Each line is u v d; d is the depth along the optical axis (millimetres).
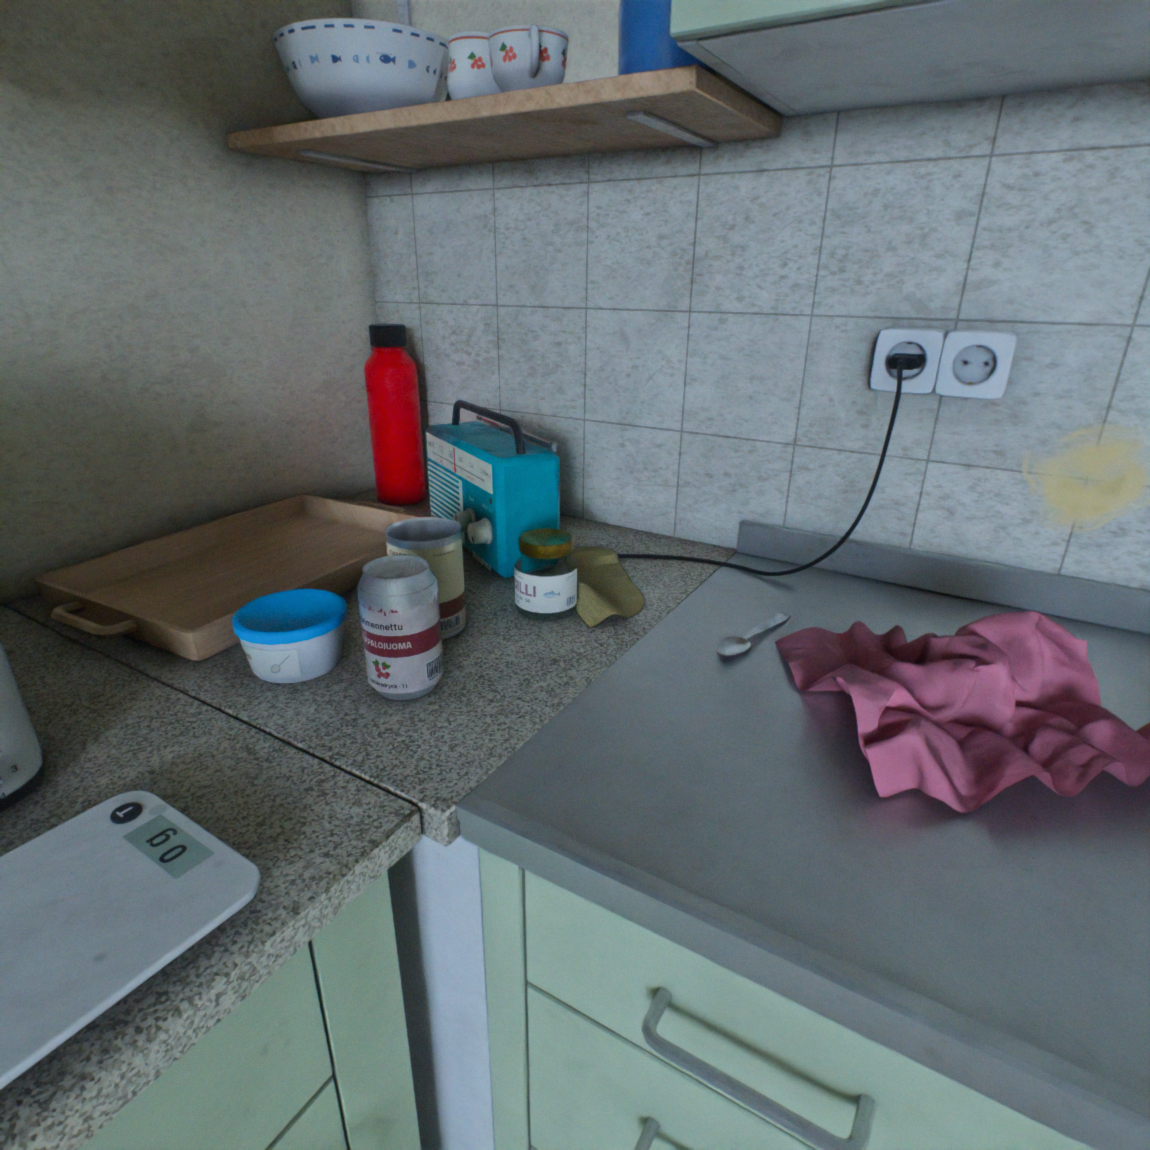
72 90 748
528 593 748
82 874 412
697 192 839
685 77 584
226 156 899
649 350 934
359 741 561
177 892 401
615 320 945
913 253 746
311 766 532
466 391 1114
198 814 484
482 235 1008
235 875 412
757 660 684
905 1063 390
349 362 1132
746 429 901
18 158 721
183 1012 357
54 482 810
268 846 458
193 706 605
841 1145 388
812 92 664
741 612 782
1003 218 698
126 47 781
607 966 497
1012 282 711
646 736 570
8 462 768
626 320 937
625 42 707
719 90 622
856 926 404
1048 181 672
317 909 425
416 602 580
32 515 798
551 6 862
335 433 1138
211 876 412
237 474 1005
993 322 730
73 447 819
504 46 677
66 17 730
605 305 946
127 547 895
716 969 442
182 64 833
